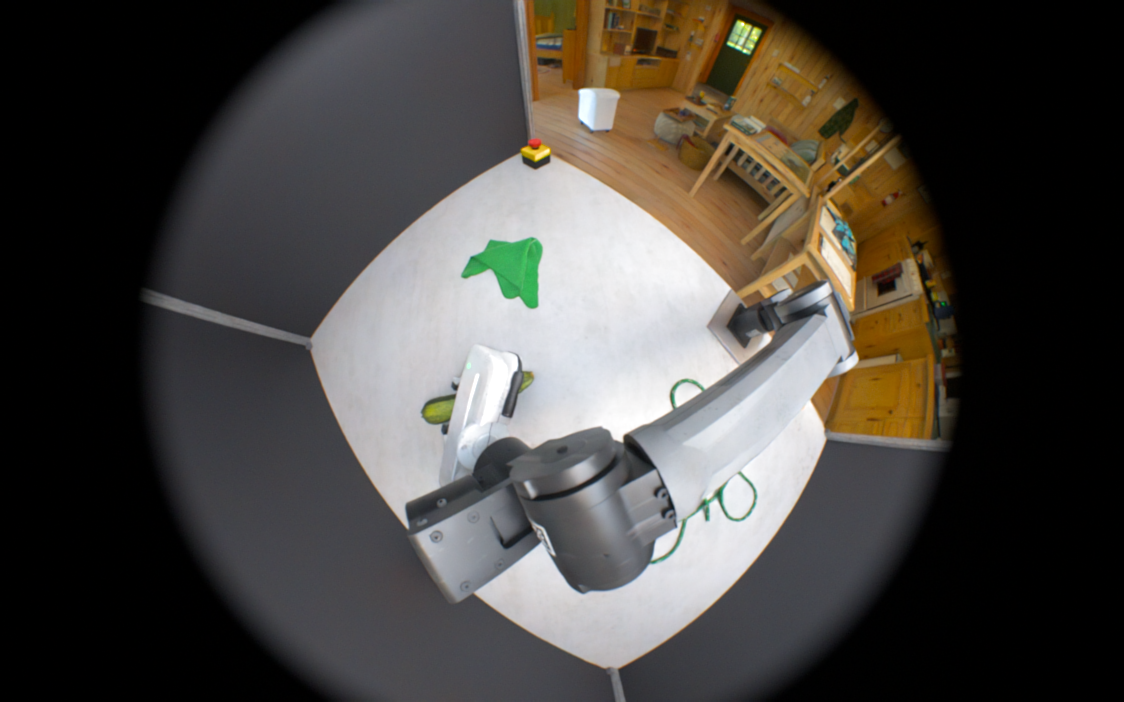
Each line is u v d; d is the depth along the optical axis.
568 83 2.065
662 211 1.389
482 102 0.330
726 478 0.074
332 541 0.194
